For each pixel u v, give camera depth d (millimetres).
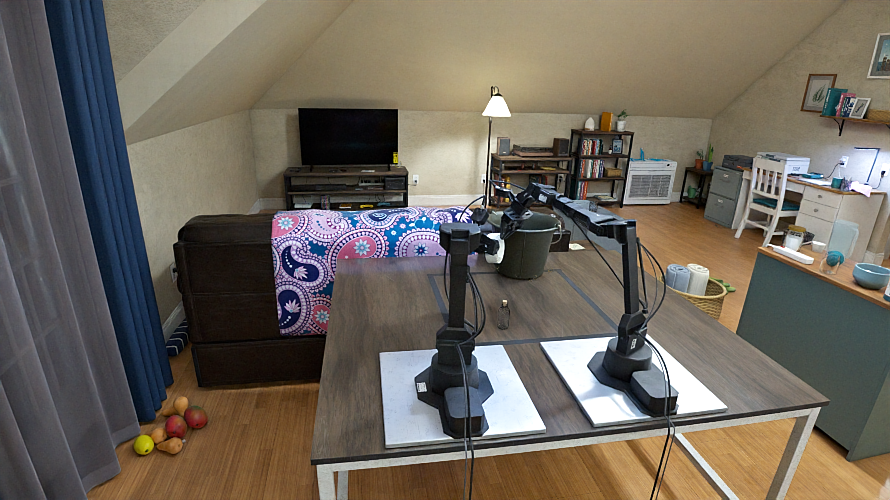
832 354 2078
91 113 1717
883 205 4282
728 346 1512
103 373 1858
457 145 5911
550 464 1990
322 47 4543
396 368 1329
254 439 2073
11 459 1257
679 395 1240
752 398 1252
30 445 1403
